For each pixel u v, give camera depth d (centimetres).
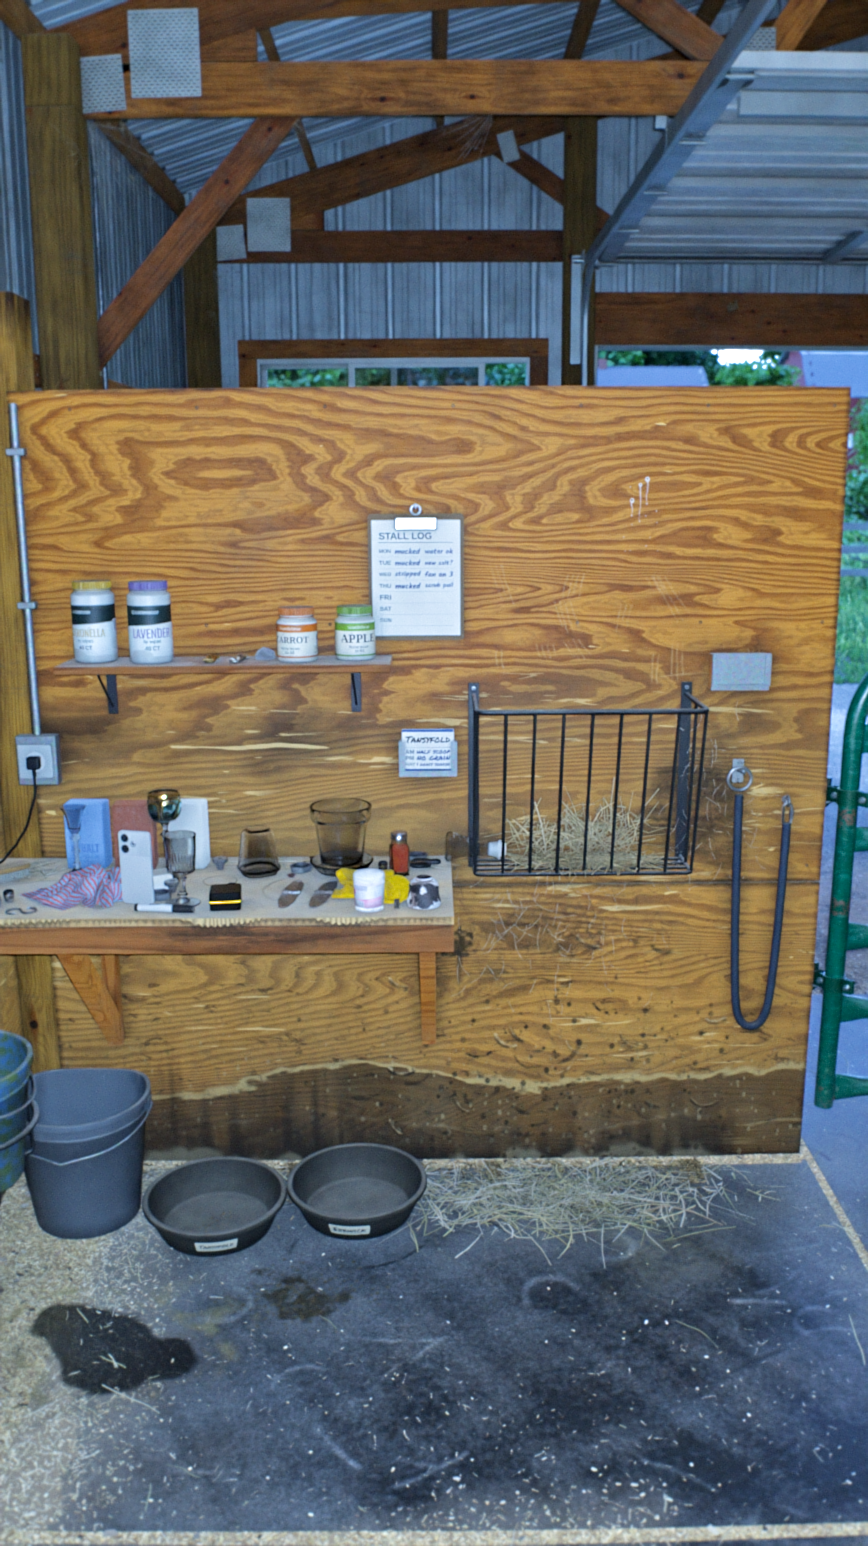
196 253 549.4
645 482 286.9
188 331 557.1
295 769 302.0
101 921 262.2
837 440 285.0
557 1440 227.3
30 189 338.1
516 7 462.6
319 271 568.5
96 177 399.4
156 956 312.9
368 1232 288.7
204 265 550.6
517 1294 270.5
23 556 287.5
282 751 301.0
